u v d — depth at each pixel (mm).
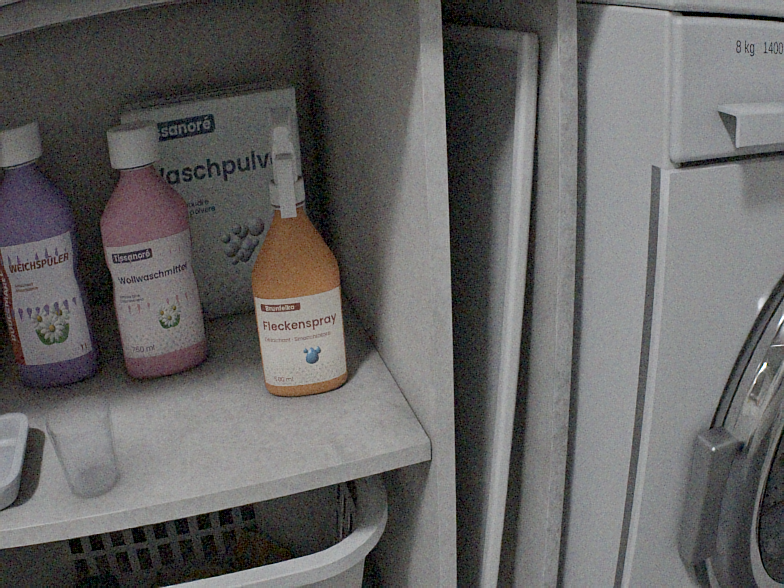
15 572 888
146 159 689
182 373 767
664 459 576
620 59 519
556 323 613
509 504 778
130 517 563
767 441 549
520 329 637
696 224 509
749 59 476
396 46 561
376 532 704
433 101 522
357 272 834
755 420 549
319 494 993
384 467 623
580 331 649
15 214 680
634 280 550
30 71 838
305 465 608
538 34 561
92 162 902
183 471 606
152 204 703
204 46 903
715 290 536
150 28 873
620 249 564
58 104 864
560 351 623
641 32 486
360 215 776
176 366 761
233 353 803
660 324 527
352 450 624
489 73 631
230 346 819
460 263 740
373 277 758
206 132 817
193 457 625
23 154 670
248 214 865
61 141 880
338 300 694
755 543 598
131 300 723
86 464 618
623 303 571
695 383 560
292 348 689
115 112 892
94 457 628
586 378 650
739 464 560
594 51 552
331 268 679
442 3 753
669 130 481
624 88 521
